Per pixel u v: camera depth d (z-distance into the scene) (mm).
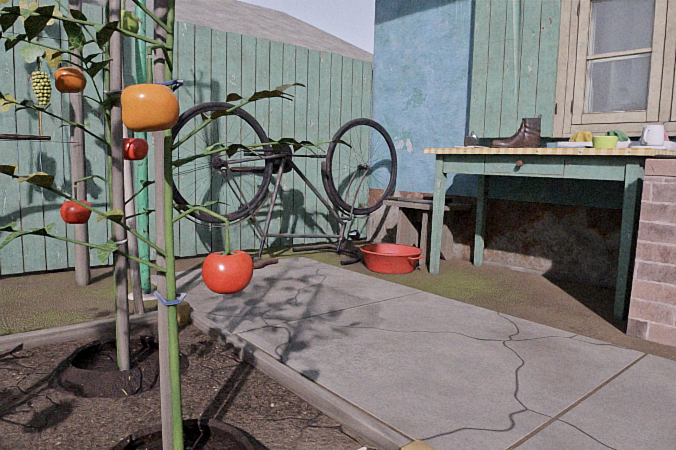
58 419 850
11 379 996
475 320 2026
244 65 3210
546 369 1536
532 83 2794
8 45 907
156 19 603
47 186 561
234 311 2065
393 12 3726
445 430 1165
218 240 3244
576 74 2657
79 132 2305
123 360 1040
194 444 788
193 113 2628
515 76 2866
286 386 1012
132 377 980
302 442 812
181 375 1054
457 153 2635
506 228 3098
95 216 2729
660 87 2338
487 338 1813
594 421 1212
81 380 961
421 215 3341
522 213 3004
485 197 3102
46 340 1192
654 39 2340
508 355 1649
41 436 794
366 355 1624
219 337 1252
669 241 1742
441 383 1424
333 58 3677
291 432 842
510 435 1146
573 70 2669
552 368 1544
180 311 1374
